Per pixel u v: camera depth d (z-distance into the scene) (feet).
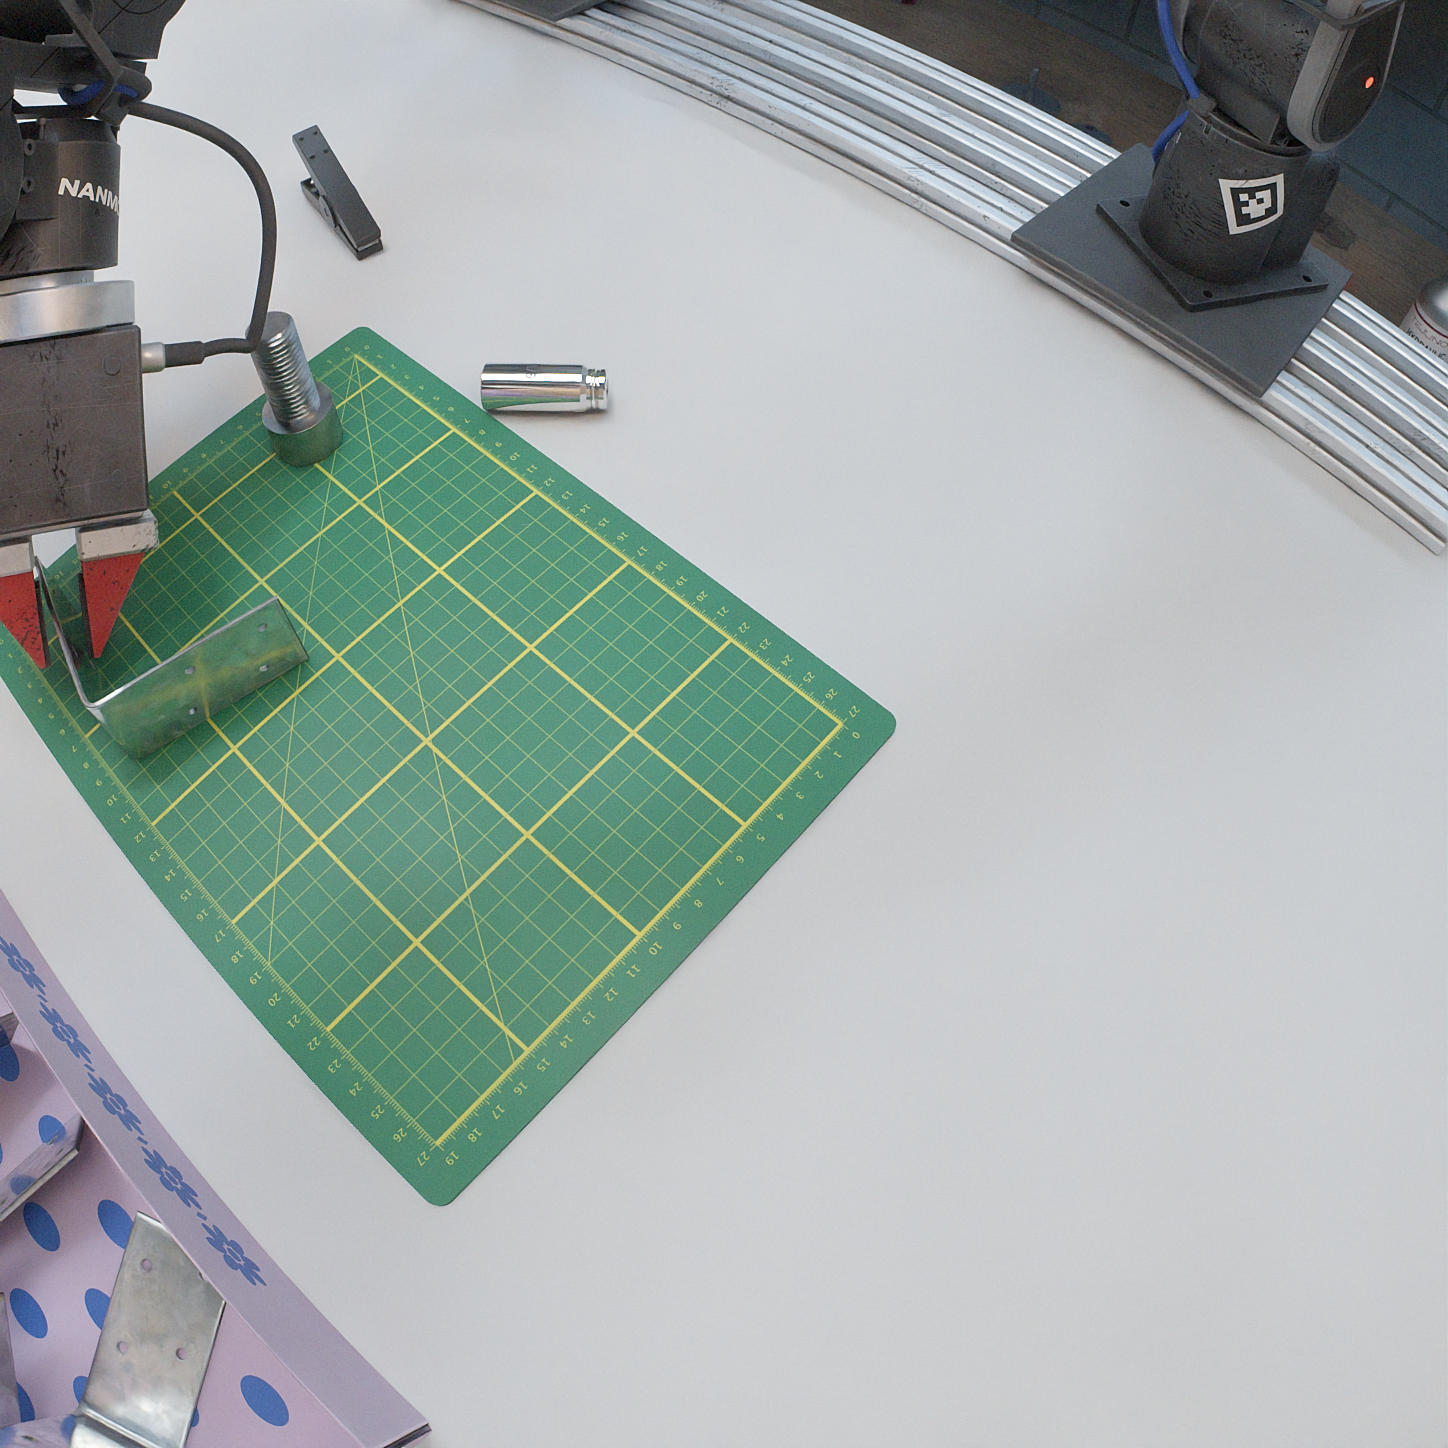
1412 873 1.196
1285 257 1.564
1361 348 1.612
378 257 1.608
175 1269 0.915
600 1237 0.982
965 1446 0.894
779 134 1.787
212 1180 0.974
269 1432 0.852
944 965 1.128
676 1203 1.003
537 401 1.415
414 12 2.033
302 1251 0.950
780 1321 0.952
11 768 1.170
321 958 1.086
